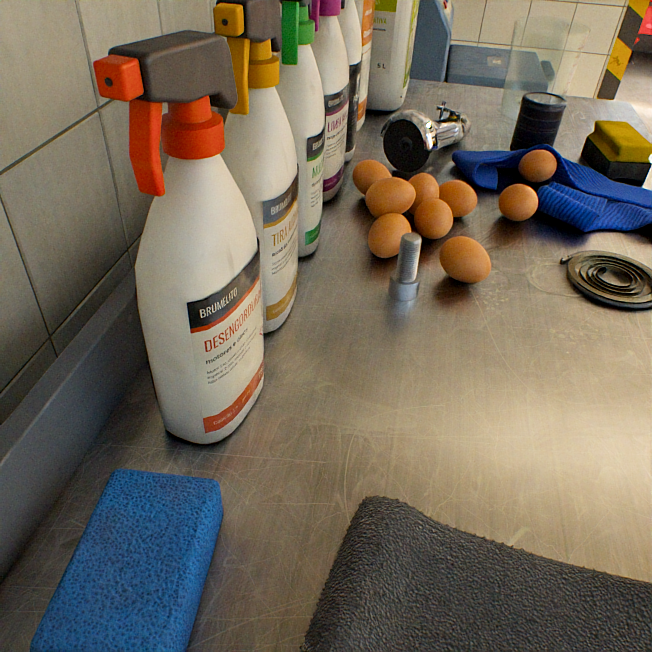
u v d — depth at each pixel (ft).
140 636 0.908
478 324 1.777
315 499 1.266
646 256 2.143
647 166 2.588
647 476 1.357
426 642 1.007
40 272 1.544
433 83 3.706
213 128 1.009
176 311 1.101
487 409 1.501
